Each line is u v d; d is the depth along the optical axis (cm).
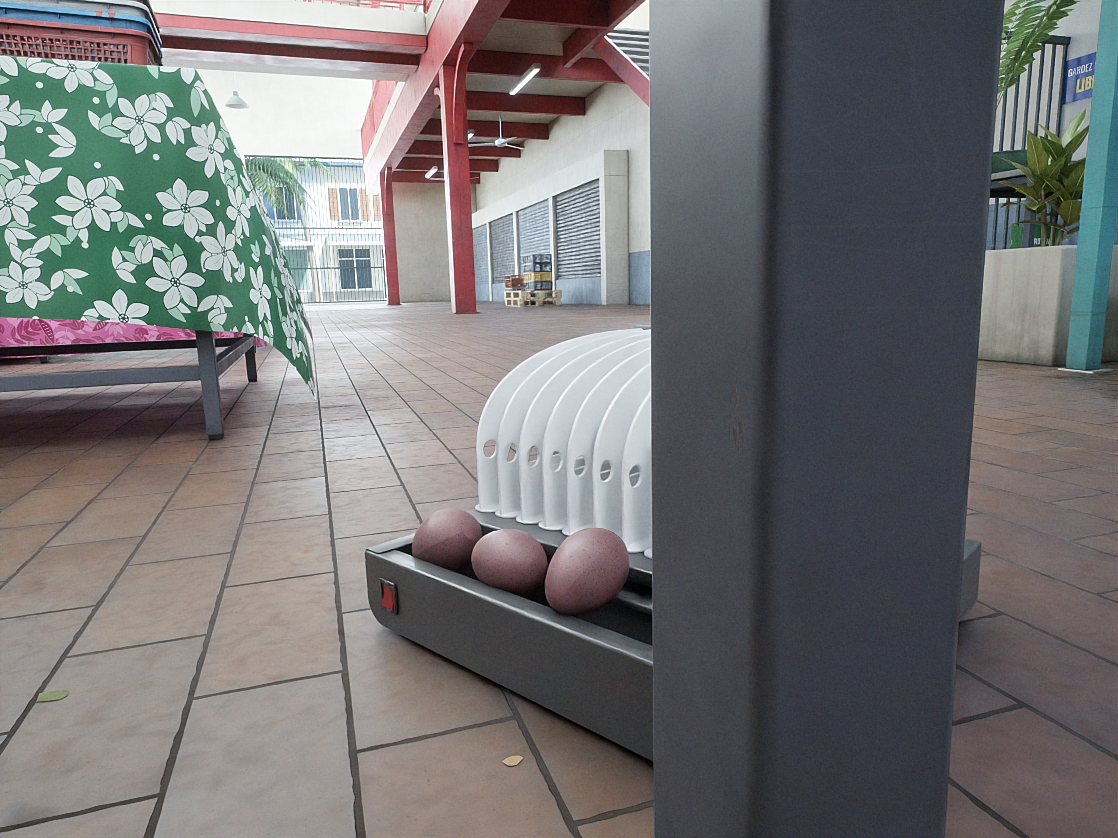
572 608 55.9
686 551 11.4
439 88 1077.2
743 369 9.4
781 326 9.0
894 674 10.4
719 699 10.8
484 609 60.6
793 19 8.4
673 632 12.0
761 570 9.6
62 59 162.8
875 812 10.7
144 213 154.5
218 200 158.2
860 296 9.2
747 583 9.8
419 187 2327.6
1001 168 361.2
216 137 156.5
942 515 10.2
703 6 9.6
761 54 8.6
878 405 9.6
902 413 9.7
